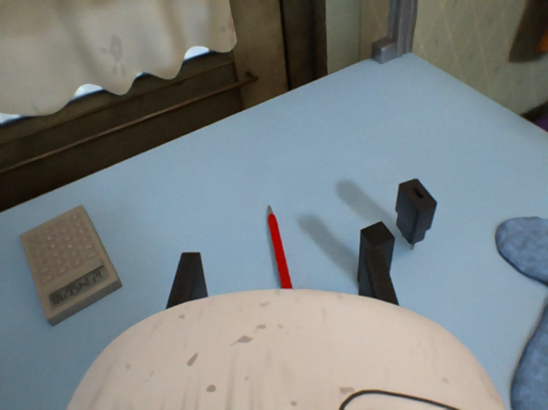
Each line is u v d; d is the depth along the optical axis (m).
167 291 0.445
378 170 0.526
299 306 0.066
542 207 0.462
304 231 0.477
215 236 0.486
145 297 0.443
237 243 0.476
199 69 0.704
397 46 0.671
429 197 0.391
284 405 0.052
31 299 0.457
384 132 0.571
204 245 0.479
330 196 0.507
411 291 0.414
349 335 0.061
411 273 0.427
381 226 0.369
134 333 0.070
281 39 0.731
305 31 0.738
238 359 0.057
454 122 0.569
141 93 0.682
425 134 0.560
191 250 0.477
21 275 0.480
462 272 0.422
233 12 0.664
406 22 0.656
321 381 0.054
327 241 0.464
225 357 0.058
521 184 0.487
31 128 0.645
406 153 0.540
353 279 0.430
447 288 0.412
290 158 0.558
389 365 0.058
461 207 0.475
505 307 0.393
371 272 0.093
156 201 0.534
